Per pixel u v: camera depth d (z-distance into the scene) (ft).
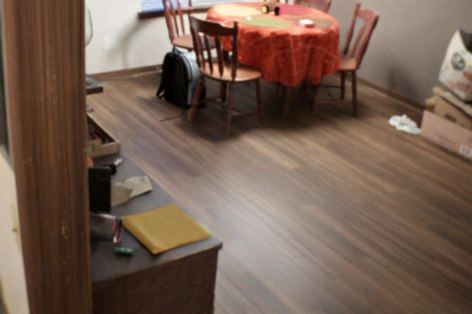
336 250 9.989
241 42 14.465
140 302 5.140
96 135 7.337
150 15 17.688
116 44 17.509
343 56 16.284
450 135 13.905
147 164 12.772
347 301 8.707
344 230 10.586
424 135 14.638
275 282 9.141
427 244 10.163
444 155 13.722
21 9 3.405
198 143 13.868
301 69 14.634
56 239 4.123
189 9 13.966
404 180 12.468
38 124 3.734
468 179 12.569
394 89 17.139
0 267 5.510
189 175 12.386
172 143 13.811
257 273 9.351
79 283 4.375
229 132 14.528
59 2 3.513
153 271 5.062
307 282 9.149
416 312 8.430
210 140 14.050
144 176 6.369
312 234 10.450
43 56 3.587
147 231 5.440
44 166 3.865
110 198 5.663
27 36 3.486
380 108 16.520
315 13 16.385
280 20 15.291
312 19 15.578
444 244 10.157
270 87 17.750
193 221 5.625
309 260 9.707
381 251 9.965
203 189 11.858
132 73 18.111
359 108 16.443
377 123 15.458
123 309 5.065
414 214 11.141
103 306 4.931
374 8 17.279
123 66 17.904
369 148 13.960
